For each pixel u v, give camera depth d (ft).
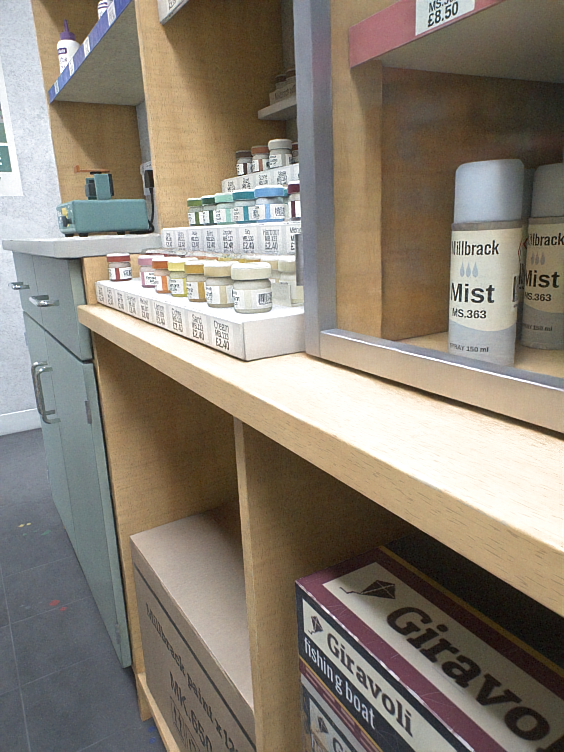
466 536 0.746
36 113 8.324
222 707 2.280
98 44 3.689
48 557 5.479
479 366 1.039
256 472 1.541
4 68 8.036
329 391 1.227
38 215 8.586
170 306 1.956
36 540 5.795
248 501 1.548
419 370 1.154
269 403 1.188
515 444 0.900
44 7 4.999
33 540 5.798
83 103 5.283
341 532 1.739
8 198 8.353
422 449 0.897
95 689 3.886
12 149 8.258
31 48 8.148
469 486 0.768
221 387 1.398
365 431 0.984
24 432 8.985
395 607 1.288
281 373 1.395
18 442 8.564
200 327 1.743
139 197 5.688
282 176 2.610
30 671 4.081
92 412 3.135
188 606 2.566
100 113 5.369
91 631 4.439
